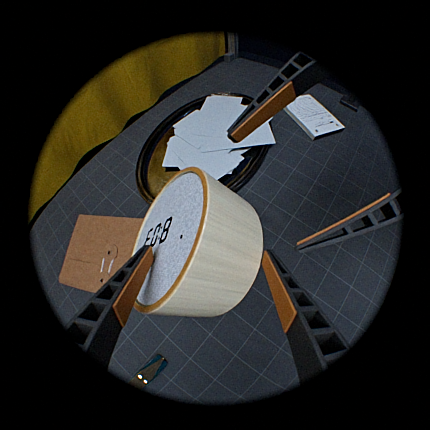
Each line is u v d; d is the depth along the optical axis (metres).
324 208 0.304
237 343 0.235
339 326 0.228
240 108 0.401
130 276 0.069
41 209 0.500
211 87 0.479
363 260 0.261
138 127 0.434
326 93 0.439
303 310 0.057
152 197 0.331
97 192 0.362
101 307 0.055
